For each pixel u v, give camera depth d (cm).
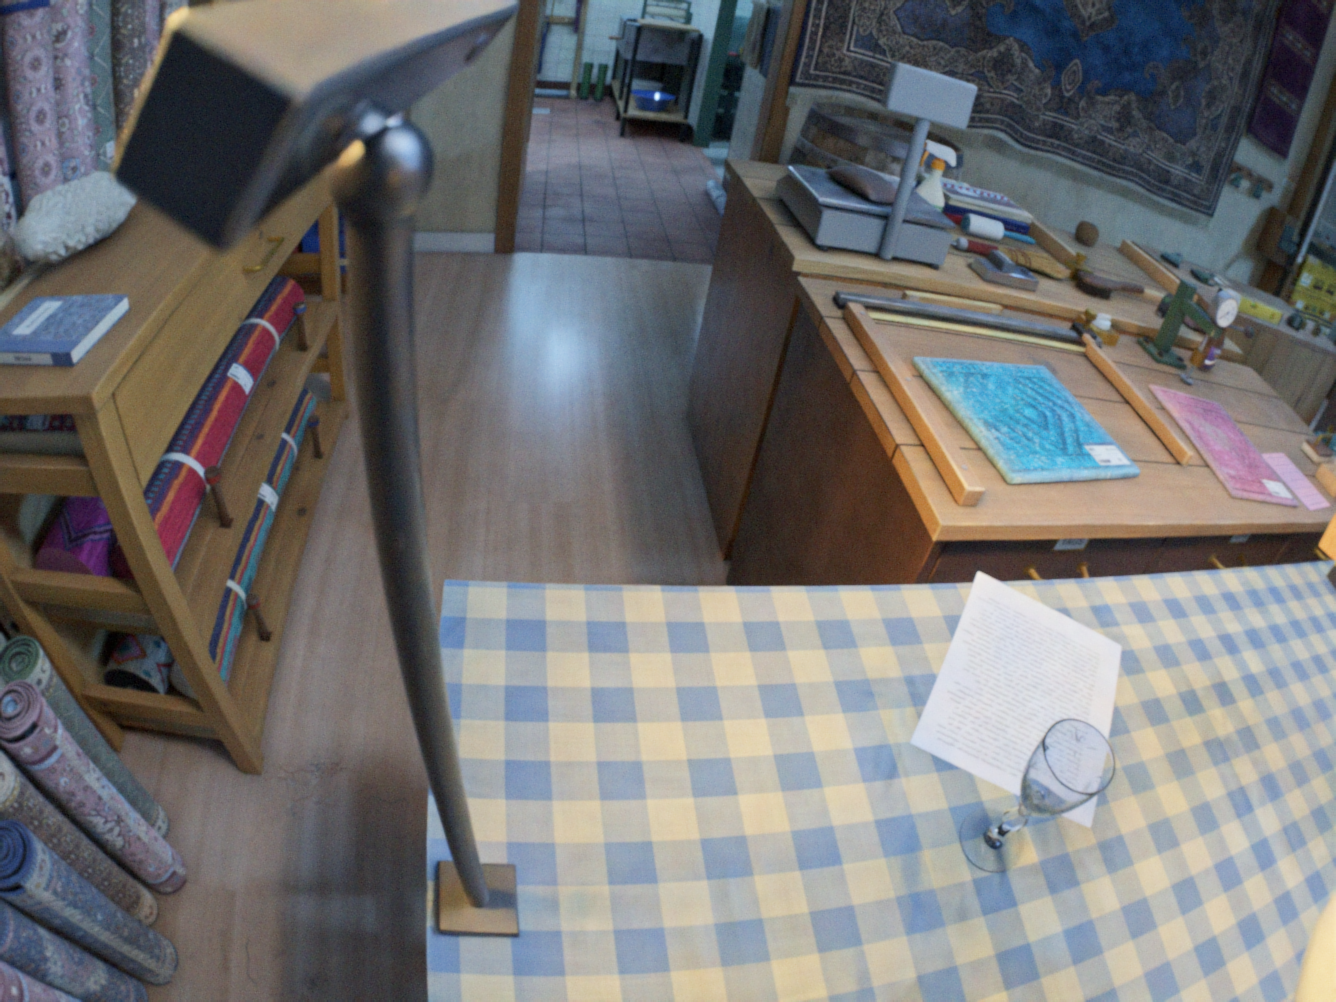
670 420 232.8
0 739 58.6
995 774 63.2
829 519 123.9
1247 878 53.4
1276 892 51.6
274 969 91.1
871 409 105.0
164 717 105.9
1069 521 91.1
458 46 14.9
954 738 66.1
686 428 231.0
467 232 300.8
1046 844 57.3
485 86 260.3
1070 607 82.9
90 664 106.5
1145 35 261.4
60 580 82.6
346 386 202.2
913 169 130.5
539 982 43.4
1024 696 71.1
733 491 182.2
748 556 167.2
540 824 53.7
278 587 147.9
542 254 314.4
